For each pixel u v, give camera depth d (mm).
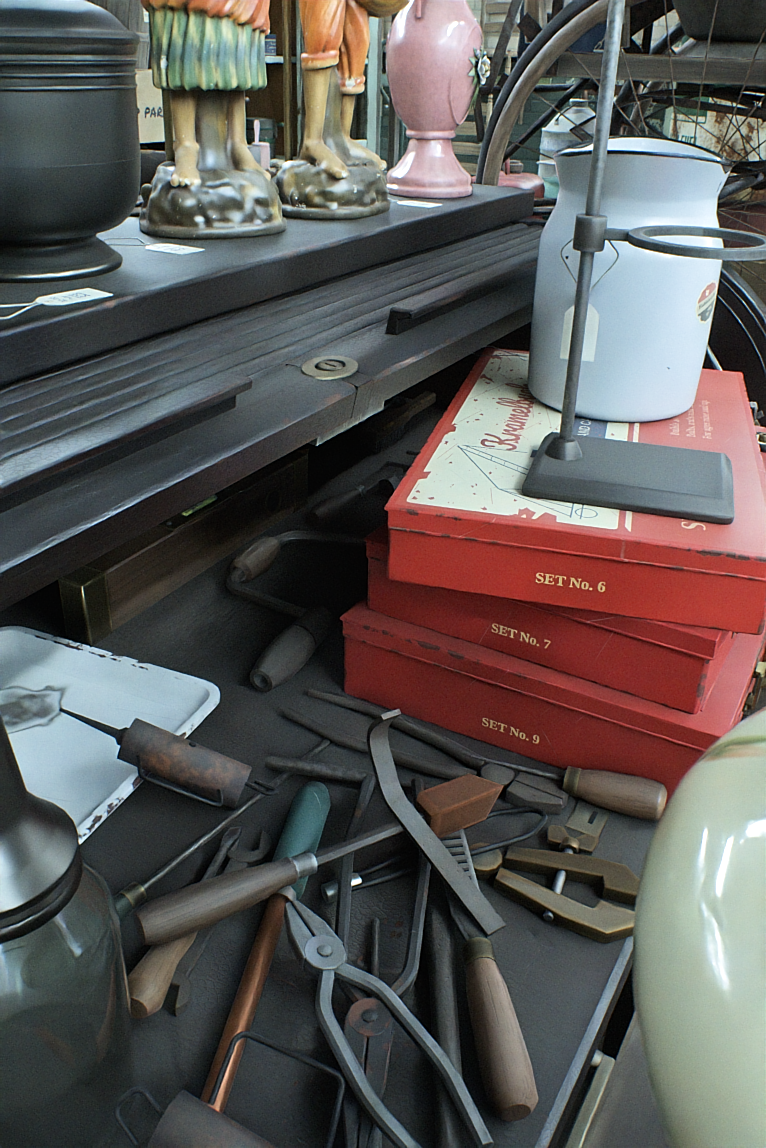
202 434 546
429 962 555
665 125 4233
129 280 742
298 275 873
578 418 827
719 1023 160
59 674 810
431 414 1420
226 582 964
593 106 6221
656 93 1317
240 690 803
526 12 1338
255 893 557
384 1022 506
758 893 174
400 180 1198
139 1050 512
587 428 806
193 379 658
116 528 476
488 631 724
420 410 1375
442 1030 511
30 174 674
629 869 620
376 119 3984
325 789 668
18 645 833
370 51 3825
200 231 900
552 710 705
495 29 6285
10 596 428
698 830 195
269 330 766
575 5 1229
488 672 717
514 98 1276
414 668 753
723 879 180
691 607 636
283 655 797
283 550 1027
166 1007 536
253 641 870
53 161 676
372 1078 479
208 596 938
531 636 706
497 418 822
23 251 732
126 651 851
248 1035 467
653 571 632
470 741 751
